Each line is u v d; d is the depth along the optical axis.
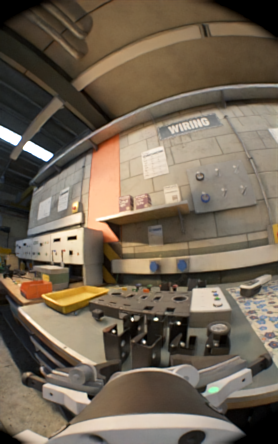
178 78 0.823
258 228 0.600
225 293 0.501
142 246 0.972
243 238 0.645
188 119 0.931
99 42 0.460
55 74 0.633
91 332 0.313
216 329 0.215
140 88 0.989
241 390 0.059
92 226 1.248
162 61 0.658
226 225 0.713
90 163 1.452
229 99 0.703
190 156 0.893
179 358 0.090
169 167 0.967
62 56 0.523
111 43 0.483
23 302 0.458
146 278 0.914
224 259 0.649
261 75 0.419
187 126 0.928
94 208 1.276
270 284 0.405
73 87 0.820
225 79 0.679
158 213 0.822
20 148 1.440
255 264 0.548
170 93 1.024
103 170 1.315
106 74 0.807
